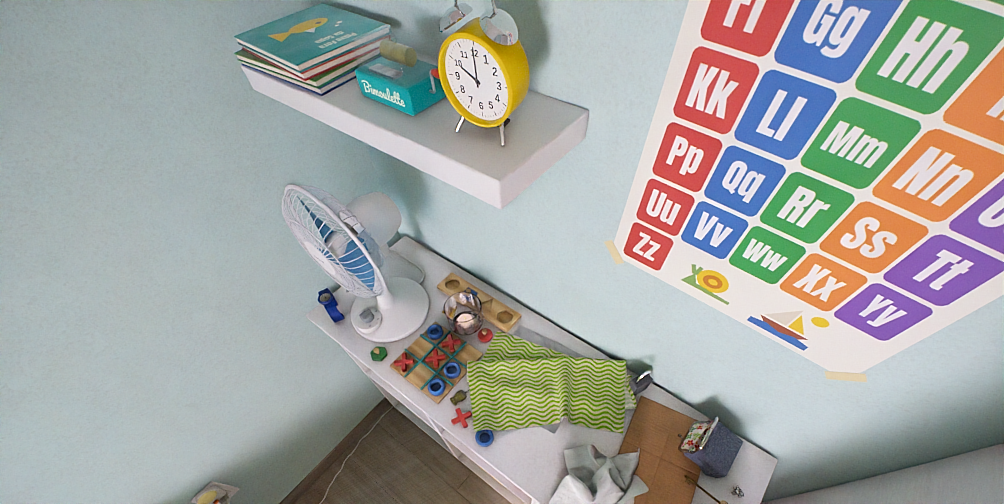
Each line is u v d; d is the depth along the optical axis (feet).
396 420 5.381
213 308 2.690
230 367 3.061
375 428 5.329
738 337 2.006
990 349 1.266
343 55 1.714
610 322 2.652
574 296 2.700
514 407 2.737
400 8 1.817
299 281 3.171
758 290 1.722
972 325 1.254
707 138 1.392
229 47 1.977
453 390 2.825
